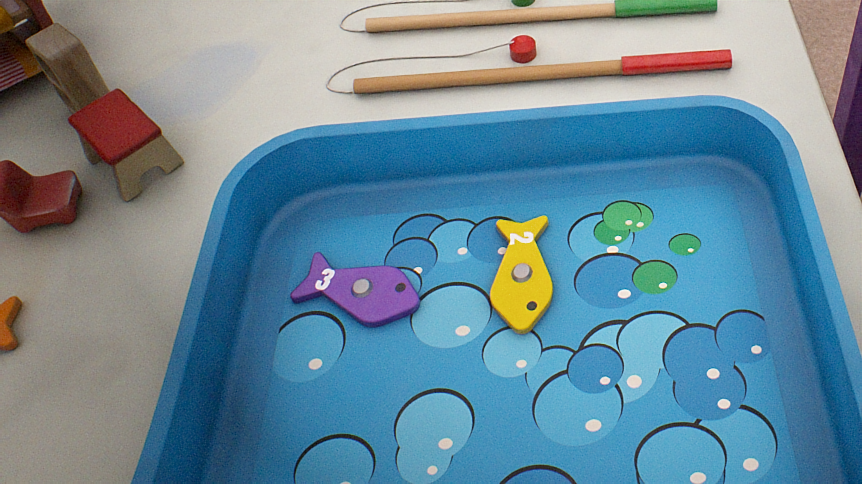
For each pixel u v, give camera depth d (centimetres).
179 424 44.1
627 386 51.0
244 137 64.8
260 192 57.0
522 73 68.7
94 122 59.4
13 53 66.1
